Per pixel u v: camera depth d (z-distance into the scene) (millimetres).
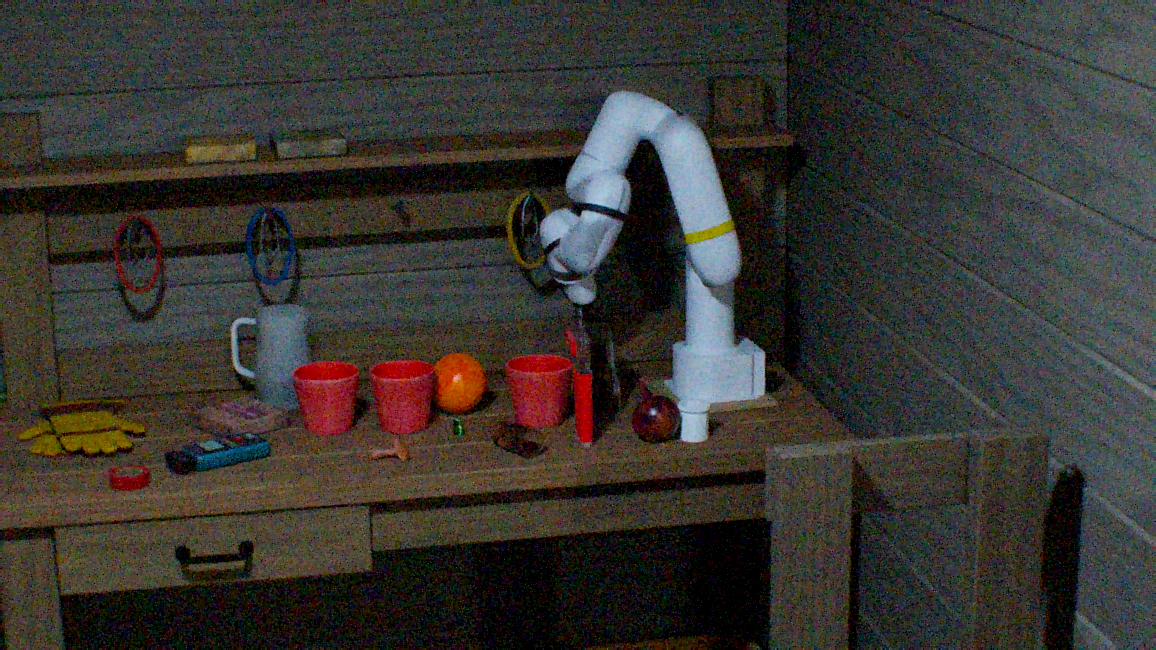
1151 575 2392
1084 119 2499
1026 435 2498
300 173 3577
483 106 3608
